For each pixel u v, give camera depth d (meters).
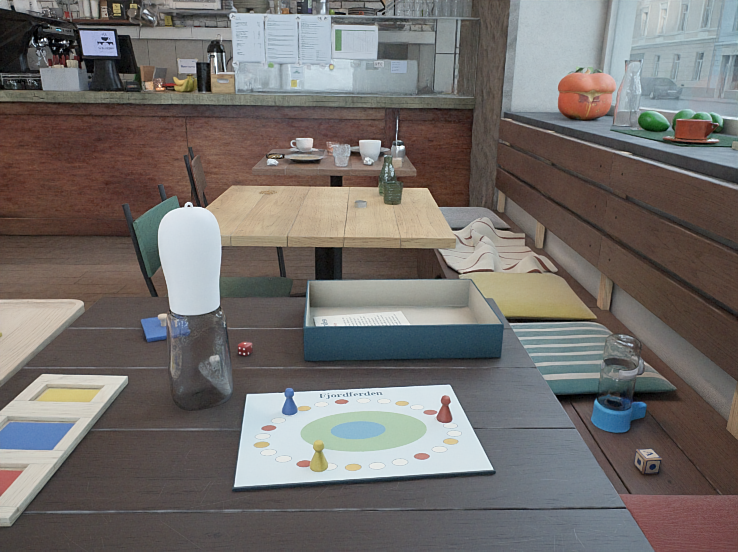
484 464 0.613
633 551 0.508
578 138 2.224
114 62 4.172
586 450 0.646
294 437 0.654
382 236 1.495
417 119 4.124
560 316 1.792
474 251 2.513
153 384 0.767
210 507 0.552
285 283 2.027
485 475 0.603
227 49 6.650
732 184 1.316
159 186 1.934
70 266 3.659
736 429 1.239
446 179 4.276
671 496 0.992
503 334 0.935
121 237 4.319
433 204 1.881
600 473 0.609
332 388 0.765
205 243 0.655
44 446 0.630
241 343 0.851
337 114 4.103
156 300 1.050
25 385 0.760
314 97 4.017
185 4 6.295
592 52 3.255
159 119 4.105
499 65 3.450
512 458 0.630
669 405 1.363
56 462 0.598
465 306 1.038
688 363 1.484
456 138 4.187
